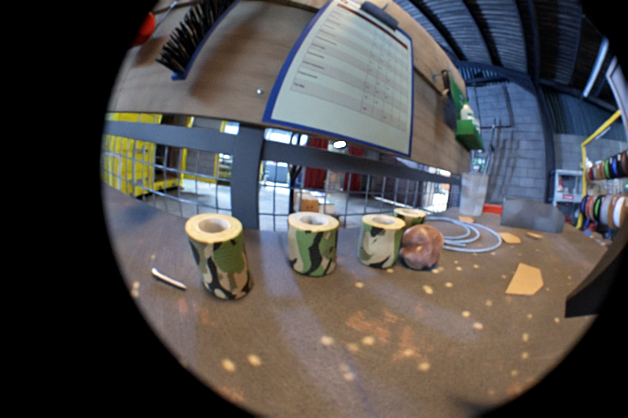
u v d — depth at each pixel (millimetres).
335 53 151
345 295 87
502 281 75
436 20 2102
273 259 108
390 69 214
